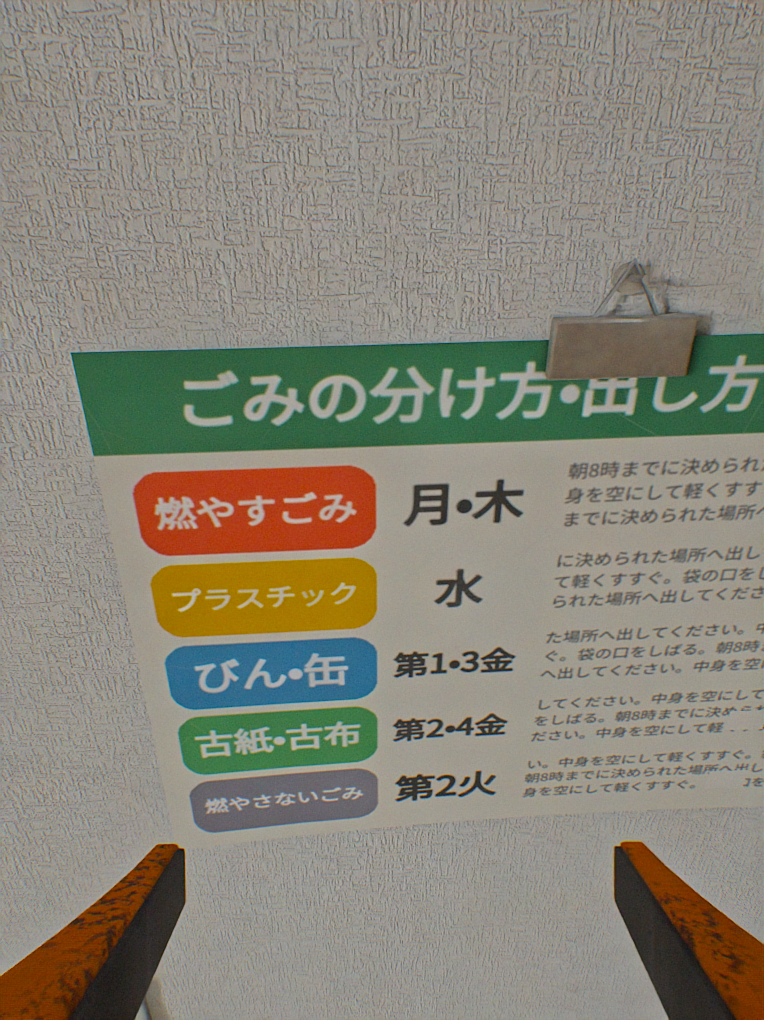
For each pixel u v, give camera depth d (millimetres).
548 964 434
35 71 194
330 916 395
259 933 398
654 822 373
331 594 282
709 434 259
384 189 215
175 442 247
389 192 215
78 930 105
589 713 325
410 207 218
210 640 289
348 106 203
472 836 369
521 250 226
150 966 113
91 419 241
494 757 335
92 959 99
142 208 213
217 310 229
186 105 201
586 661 309
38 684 300
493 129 209
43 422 243
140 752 323
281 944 405
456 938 414
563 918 411
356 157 210
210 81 198
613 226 224
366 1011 446
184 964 408
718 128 213
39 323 227
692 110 210
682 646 308
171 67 196
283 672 300
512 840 373
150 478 253
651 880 118
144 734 318
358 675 303
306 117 204
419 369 240
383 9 193
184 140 205
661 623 301
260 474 255
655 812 369
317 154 209
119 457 248
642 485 267
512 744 332
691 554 284
